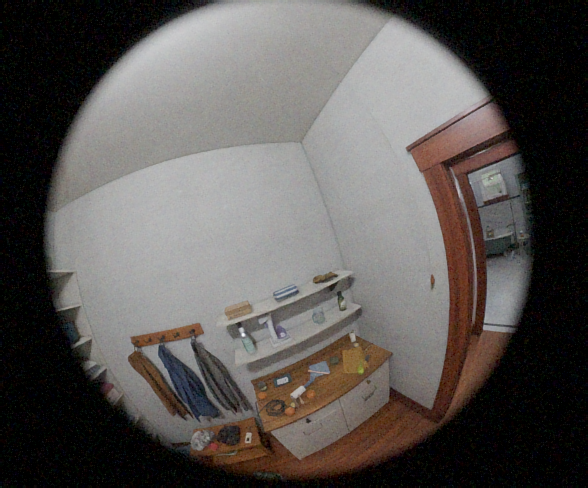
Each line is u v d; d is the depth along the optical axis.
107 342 0.553
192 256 0.977
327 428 0.598
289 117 1.044
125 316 0.691
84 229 0.623
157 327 0.782
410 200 0.668
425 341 0.644
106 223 0.732
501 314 0.725
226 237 1.081
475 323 0.889
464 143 0.311
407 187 0.663
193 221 1.015
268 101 0.826
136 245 0.827
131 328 0.690
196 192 1.049
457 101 0.257
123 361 0.573
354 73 0.614
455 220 0.450
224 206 1.109
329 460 0.416
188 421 0.611
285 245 1.218
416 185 0.611
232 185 1.152
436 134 0.408
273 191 1.258
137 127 0.547
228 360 0.913
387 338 0.976
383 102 0.575
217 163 1.135
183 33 0.210
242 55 0.439
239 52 0.416
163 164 0.973
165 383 0.672
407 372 0.756
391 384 0.912
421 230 0.647
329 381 0.807
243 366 0.938
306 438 0.535
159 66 0.302
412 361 0.726
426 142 0.468
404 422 0.525
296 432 0.534
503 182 1.391
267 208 1.218
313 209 1.353
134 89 0.327
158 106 0.512
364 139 0.804
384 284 0.965
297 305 1.169
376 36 0.342
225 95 0.667
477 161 0.737
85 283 0.568
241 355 0.858
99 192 0.713
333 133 1.019
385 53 0.382
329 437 0.579
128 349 0.629
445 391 0.395
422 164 0.530
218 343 0.921
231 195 1.139
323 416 0.616
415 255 0.707
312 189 1.386
